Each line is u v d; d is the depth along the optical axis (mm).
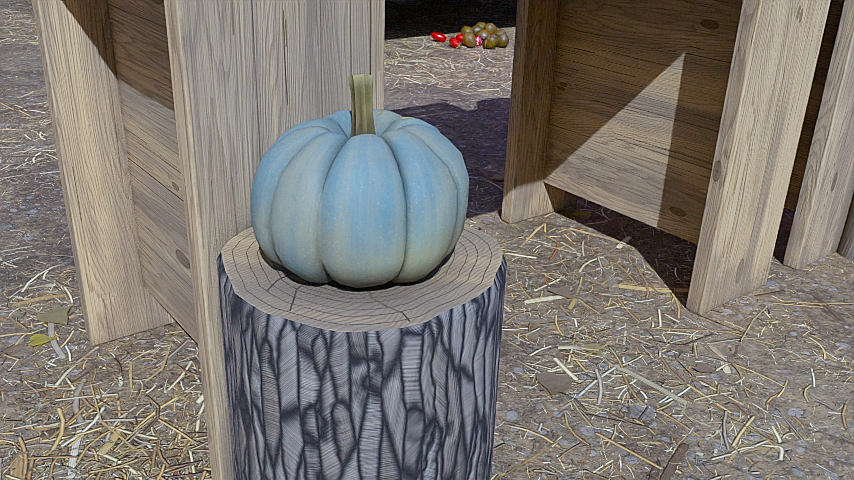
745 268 1784
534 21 1954
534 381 1482
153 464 1241
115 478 1209
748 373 1529
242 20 866
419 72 3835
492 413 935
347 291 802
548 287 1830
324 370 745
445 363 790
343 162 747
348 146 759
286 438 799
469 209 2250
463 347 800
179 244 1328
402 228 751
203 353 1008
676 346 1611
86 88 1368
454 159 802
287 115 940
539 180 2169
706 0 1668
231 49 870
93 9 1331
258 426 818
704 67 1708
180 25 827
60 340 1558
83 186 1422
